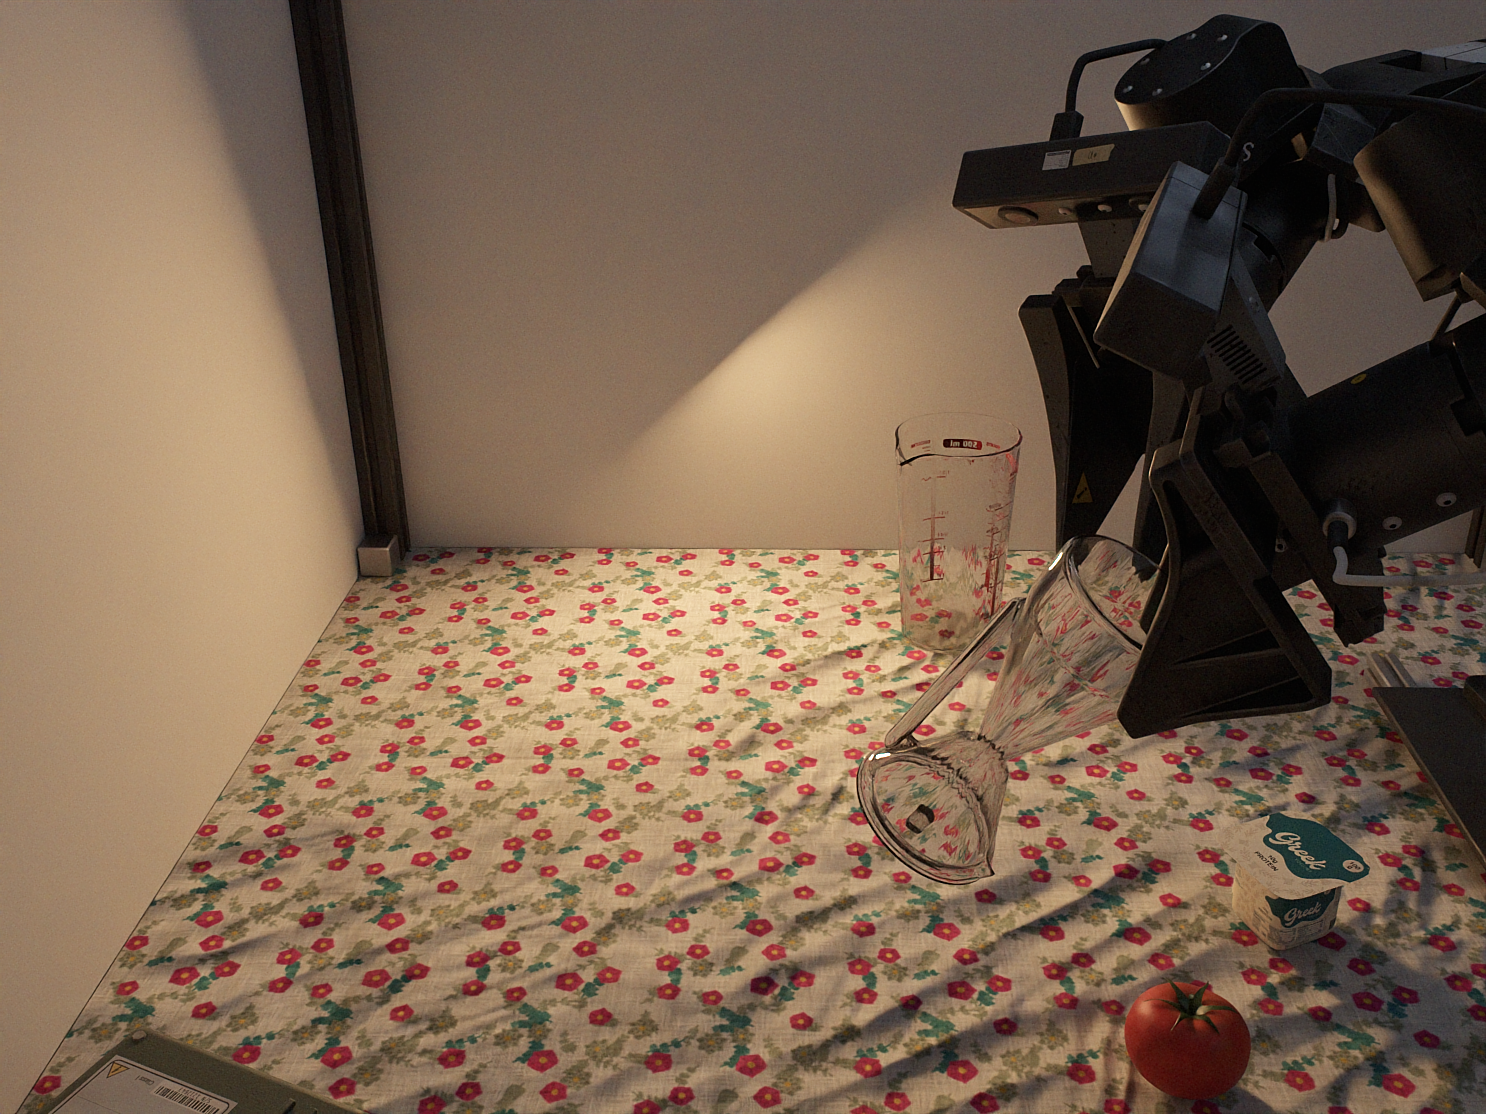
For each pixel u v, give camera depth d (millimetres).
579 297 1220
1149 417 701
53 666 773
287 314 1103
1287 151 702
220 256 981
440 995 812
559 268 1210
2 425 725
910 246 1189
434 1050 775
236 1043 783
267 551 1065
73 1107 666
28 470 748
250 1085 676
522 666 1131
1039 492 1274
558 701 1085
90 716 812
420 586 1256
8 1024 736
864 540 1301
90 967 816
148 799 882
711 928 857
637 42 1133
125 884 855
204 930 864
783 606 1212
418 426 1276
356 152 1168
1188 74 660
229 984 823
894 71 1132
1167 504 490
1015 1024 785
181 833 927
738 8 1119
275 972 831
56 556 775
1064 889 884
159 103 893
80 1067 771
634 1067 762
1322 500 502
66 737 787
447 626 1191
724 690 1094
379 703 1087
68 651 788
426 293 1225
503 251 1207
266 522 1063
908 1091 745
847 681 1103
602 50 1136
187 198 931
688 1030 785
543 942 849
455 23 1134
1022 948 838
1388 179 485
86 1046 784
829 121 1150
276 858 924
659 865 910
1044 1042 773
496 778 997
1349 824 937
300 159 1129
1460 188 468
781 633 1171
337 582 1218
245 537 1025
